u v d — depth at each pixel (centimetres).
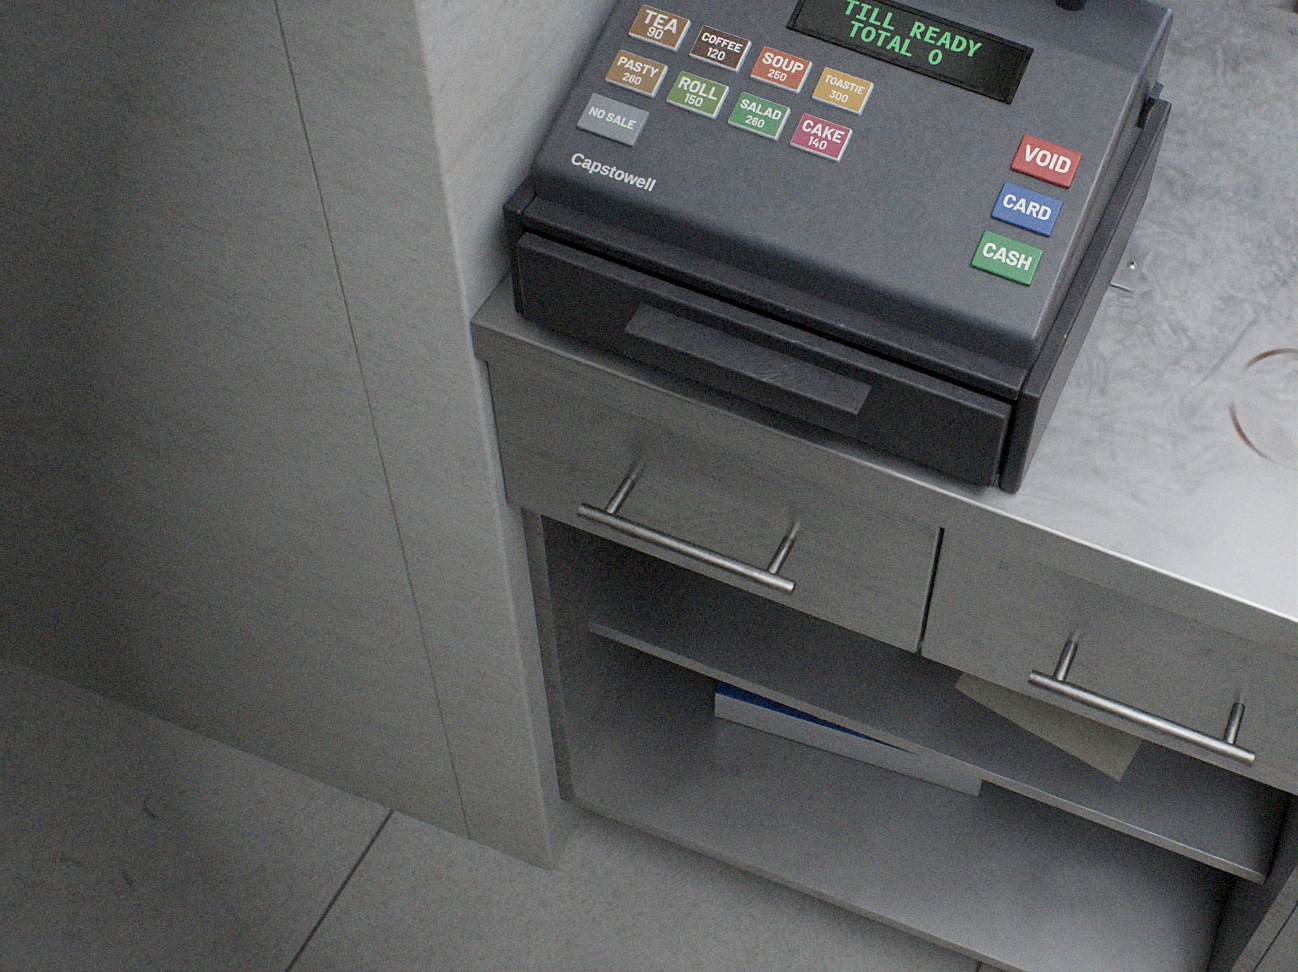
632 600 161.6
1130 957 174.1
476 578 142.2
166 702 184.2
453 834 185.3
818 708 157.6
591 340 114.0
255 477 141.6
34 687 188.3
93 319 131.6
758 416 114.9
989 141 109.5
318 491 140.0
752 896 186.2
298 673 167.6
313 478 138.7
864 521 120.3
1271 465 119.4
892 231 107.3
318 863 181.0
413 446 130.2
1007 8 113.5
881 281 106.2
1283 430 121.7
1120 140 110.9
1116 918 176.5
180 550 156.1
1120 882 179.1
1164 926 176.8
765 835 176.2
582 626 158.4
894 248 106.9
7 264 129.8
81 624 176.0
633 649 177.9
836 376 108.2
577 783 174.9
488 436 126.5
